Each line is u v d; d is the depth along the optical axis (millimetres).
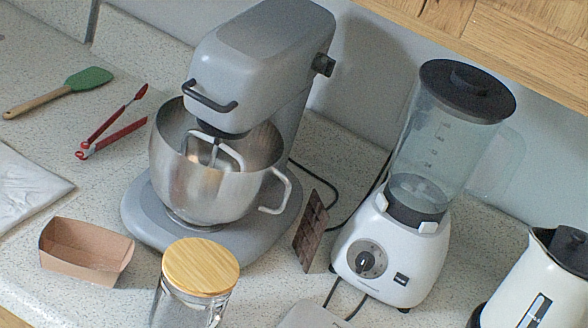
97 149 1502
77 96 1632
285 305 1346
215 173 1247
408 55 1505
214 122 1242
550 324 1293
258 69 1198
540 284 1286
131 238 1366
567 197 1481
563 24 1050
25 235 1305
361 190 1632
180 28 1691
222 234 1380
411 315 1412
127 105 1636
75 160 1480
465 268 1554
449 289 1494
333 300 1387
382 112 1571
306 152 1653
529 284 1301
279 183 1534
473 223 1557
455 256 1574
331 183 1642
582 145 1433
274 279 1386
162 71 1726
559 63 1064
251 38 1248
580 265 1261
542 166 1479
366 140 1604
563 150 1451
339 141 1611
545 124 1447
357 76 1564
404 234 1359
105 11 1728
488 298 1505
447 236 1418
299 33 1306
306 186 1614
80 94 1640
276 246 1452
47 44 1746
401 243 1362
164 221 1365
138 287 1286
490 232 1549
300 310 1317
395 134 1578
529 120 1456
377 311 1396
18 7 1824
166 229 1351
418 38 1484
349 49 1550
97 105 1627
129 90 1699
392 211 1371
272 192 1507
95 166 1482
